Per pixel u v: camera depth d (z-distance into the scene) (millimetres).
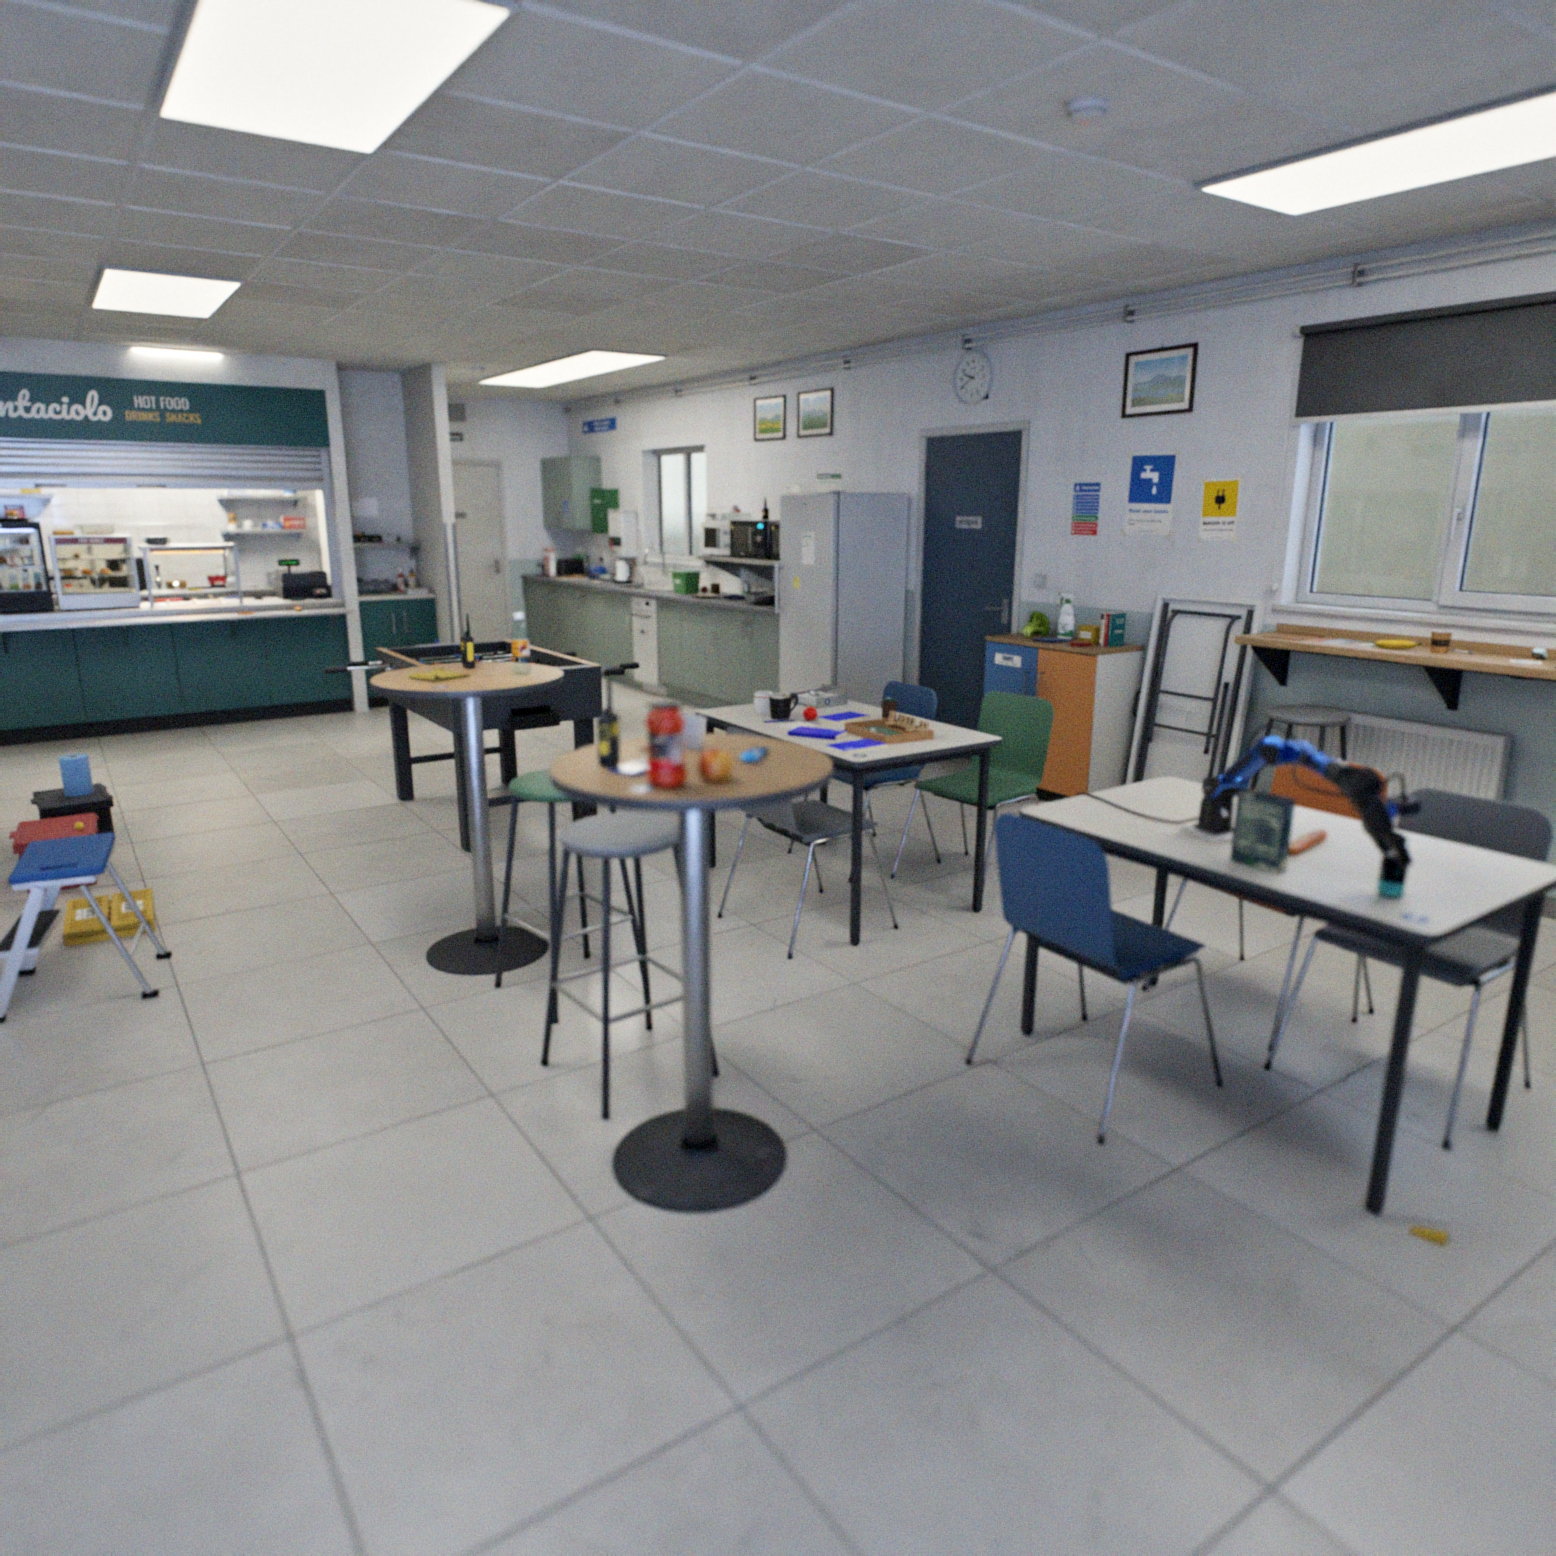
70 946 4086
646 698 9362
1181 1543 1740
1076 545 6118
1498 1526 1770
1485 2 2338
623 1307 2251
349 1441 1928
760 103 2923
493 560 11341
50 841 3746
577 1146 2816
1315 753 2612
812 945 4107
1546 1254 2415
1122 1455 1902
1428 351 4448
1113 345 5734
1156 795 3418
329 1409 1996
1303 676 5115
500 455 11154
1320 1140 2848
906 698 5090
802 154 3346
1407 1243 2450
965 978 3822
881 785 4801
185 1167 2724
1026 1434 1944
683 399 9442
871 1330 2189
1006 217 4071
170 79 2718
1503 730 4438
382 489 9006
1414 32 2478
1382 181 3551
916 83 2782
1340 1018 3527
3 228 4257
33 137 3202
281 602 8331
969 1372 2083
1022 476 6359
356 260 4803
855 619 7151
